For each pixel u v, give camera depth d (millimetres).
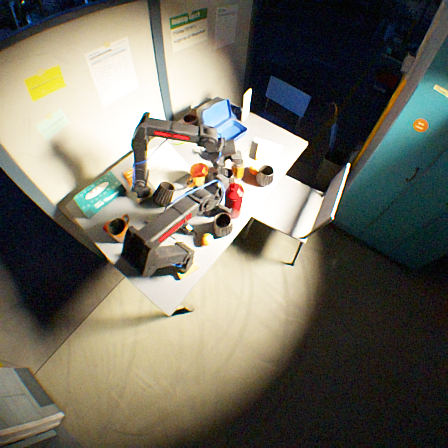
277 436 884
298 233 1336
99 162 1085
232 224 967
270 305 1434
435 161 1037
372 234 1639
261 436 877
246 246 1691
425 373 1150
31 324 991
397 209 1364
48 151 791
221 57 1534
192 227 978
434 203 1176
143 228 520
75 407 757
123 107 1061
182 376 1060
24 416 460
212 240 932
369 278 1633
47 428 541
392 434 871
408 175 1178
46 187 845
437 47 755
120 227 896
